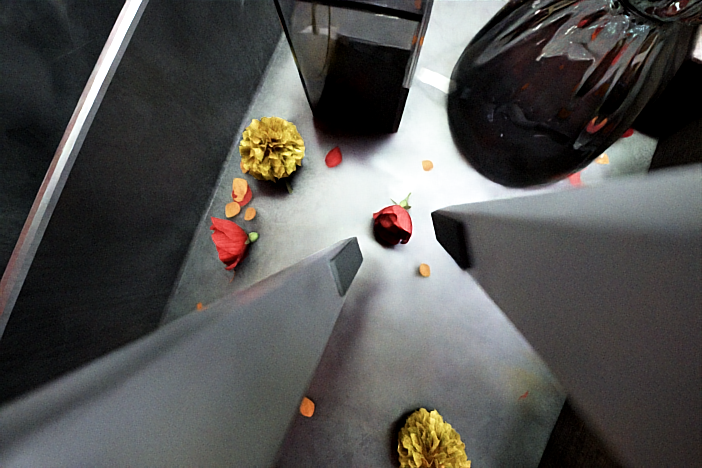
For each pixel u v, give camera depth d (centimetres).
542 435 13.3
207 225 15.5
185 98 11.1
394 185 14.9
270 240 15.2
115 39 7.8
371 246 14.7
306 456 14.2
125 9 7.8
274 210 15.3
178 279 15.3
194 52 10.6
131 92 8.8
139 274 12.4
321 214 15.1
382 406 14.1
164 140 10.9
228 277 15.2
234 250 13.1
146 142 10.1
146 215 11.5
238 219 15.4
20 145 10.3
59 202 8.0
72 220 8.5
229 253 13.1
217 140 14.2
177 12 9.2
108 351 12.2
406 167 14.9
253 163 12.6
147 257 12.5
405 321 14.3
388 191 14.9
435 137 14.9
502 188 14.4
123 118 8.9
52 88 10.6
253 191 15.5
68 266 9.0
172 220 13.2
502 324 13.9
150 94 9.5
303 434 14.3
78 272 9.4
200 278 15.3
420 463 11.1
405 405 14.0
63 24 10.1
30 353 8.7
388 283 14.5
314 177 15.2
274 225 15.2
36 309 8.4
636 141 13.9
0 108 9.3
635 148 13.9
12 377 8.4
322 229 15.0
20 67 9.4
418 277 14.4
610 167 13.9
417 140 14.9
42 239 7.9
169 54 9.6
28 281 7.9
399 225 11.7
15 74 9.4
